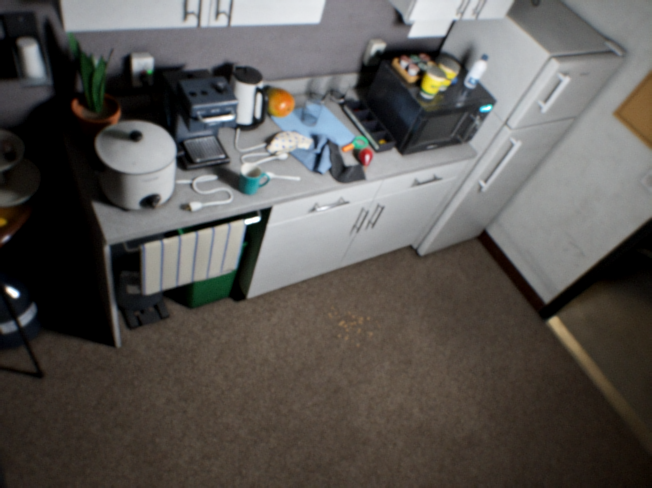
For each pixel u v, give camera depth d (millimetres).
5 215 1680
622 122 2414
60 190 2098
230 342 2453
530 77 2167
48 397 2072
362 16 2172
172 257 1793
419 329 2824
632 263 3754
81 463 1962
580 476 2547
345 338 2650
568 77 2060
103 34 1661
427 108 2068
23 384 2074
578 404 2819
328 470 2216
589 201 2680
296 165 2030
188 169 1829
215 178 1857
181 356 2341
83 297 2379
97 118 1727
